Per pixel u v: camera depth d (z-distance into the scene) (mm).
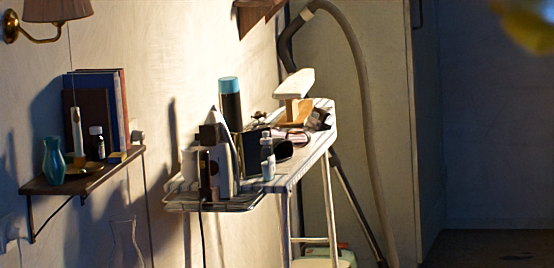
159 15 4856
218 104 5420
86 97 4074
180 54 5043
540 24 938
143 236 4705
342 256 6027
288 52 6131
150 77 4776
